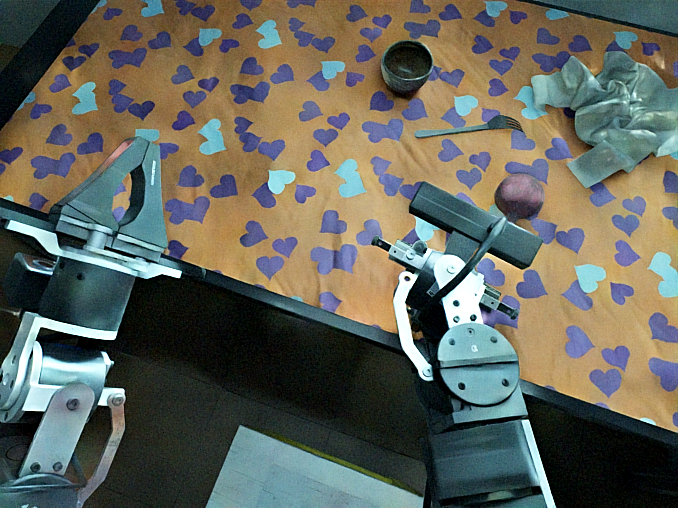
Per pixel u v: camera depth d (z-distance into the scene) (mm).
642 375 657
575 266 721
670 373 658
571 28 916
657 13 937
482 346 355
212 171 792
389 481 1112
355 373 1342
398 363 1353
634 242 736
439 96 852
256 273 719
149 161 374
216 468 1248
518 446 322
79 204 337
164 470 1246
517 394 342
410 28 918
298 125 828
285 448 832
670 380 654
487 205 762
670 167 790
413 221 753
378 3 945
